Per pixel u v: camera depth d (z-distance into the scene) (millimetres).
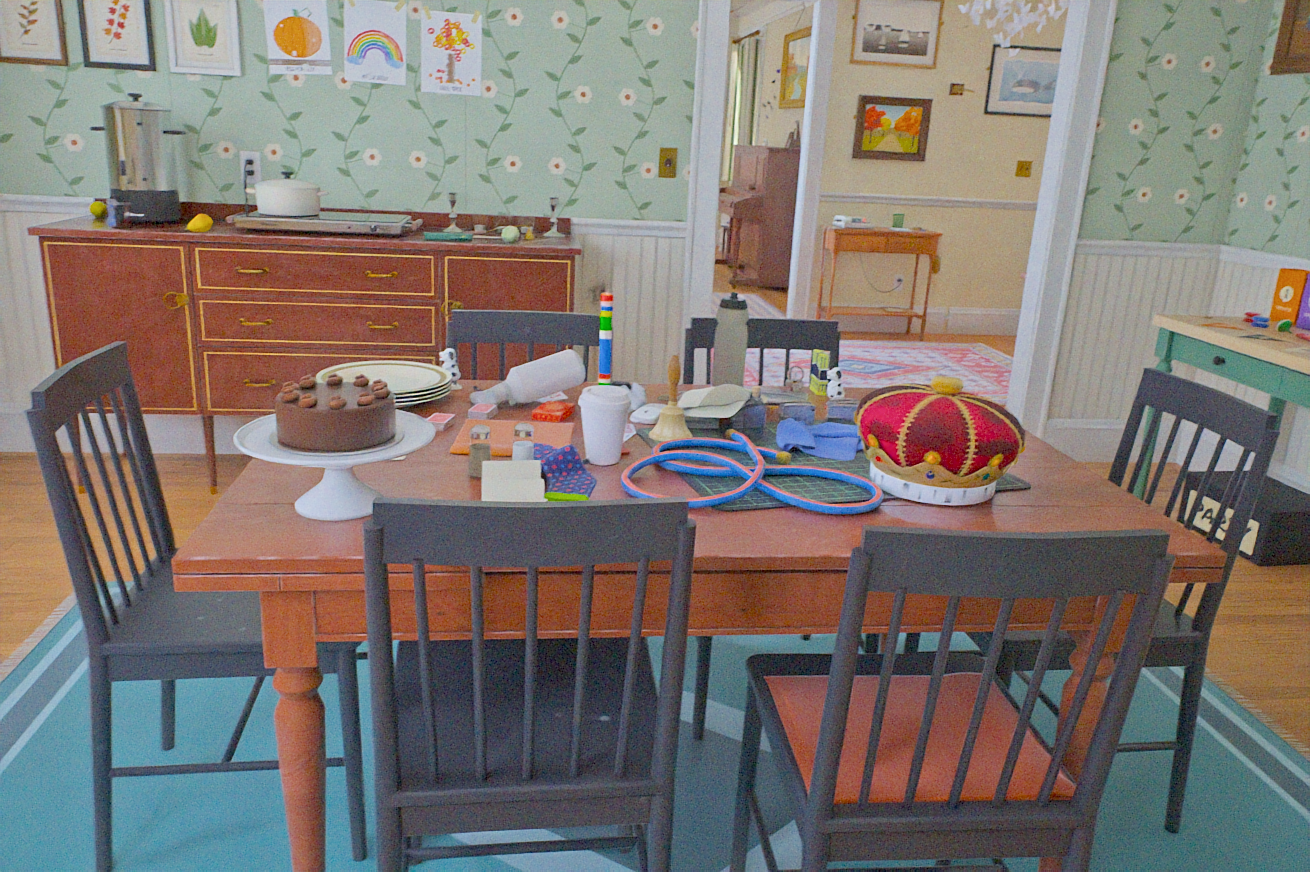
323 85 3621
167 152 3378
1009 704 1586
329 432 1374
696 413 1941
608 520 1184
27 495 3431
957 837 1338
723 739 2246
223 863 1796
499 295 3417
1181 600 1932
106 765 1696
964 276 7252
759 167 8854
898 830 1313
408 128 3700
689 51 3746
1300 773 2235
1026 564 1155
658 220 3916
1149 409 3758
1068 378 4334
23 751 2075
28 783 1978
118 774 1707
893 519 1553
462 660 1637
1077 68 3939
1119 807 2084
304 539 1364
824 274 7115
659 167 3852
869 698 1582
